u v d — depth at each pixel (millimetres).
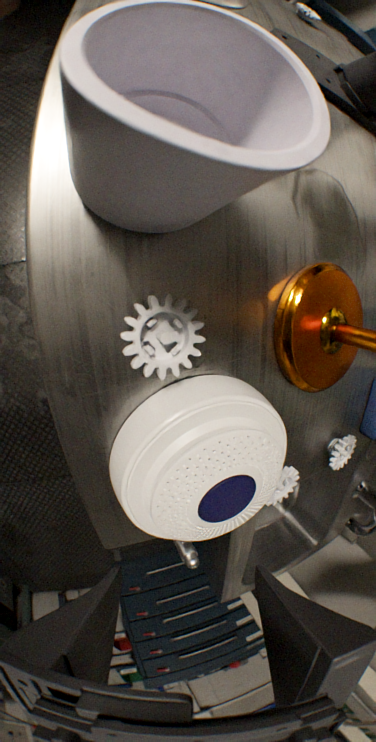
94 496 130
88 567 1318
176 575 1162
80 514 1165
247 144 66
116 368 114
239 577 339
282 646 56
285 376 150
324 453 205
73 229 87
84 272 95
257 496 124
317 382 150
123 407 121
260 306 132
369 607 351
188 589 1068
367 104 87
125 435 116
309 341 137
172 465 102
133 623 849
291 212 120
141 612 919
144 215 70
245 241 117
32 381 896
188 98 60
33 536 1096
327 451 206
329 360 149
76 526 1180
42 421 956
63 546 1192
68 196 81
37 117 59
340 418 198
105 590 78
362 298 165
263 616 80
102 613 69
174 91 56
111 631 71
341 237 139
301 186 117
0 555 1044
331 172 121
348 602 426
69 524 1159
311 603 63
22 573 1144
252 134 62
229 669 731
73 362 105
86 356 107
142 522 119
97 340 107
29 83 405
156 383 123
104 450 124
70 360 105
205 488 107
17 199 650
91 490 128
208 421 113
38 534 1105
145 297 109
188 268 111
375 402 201
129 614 900
